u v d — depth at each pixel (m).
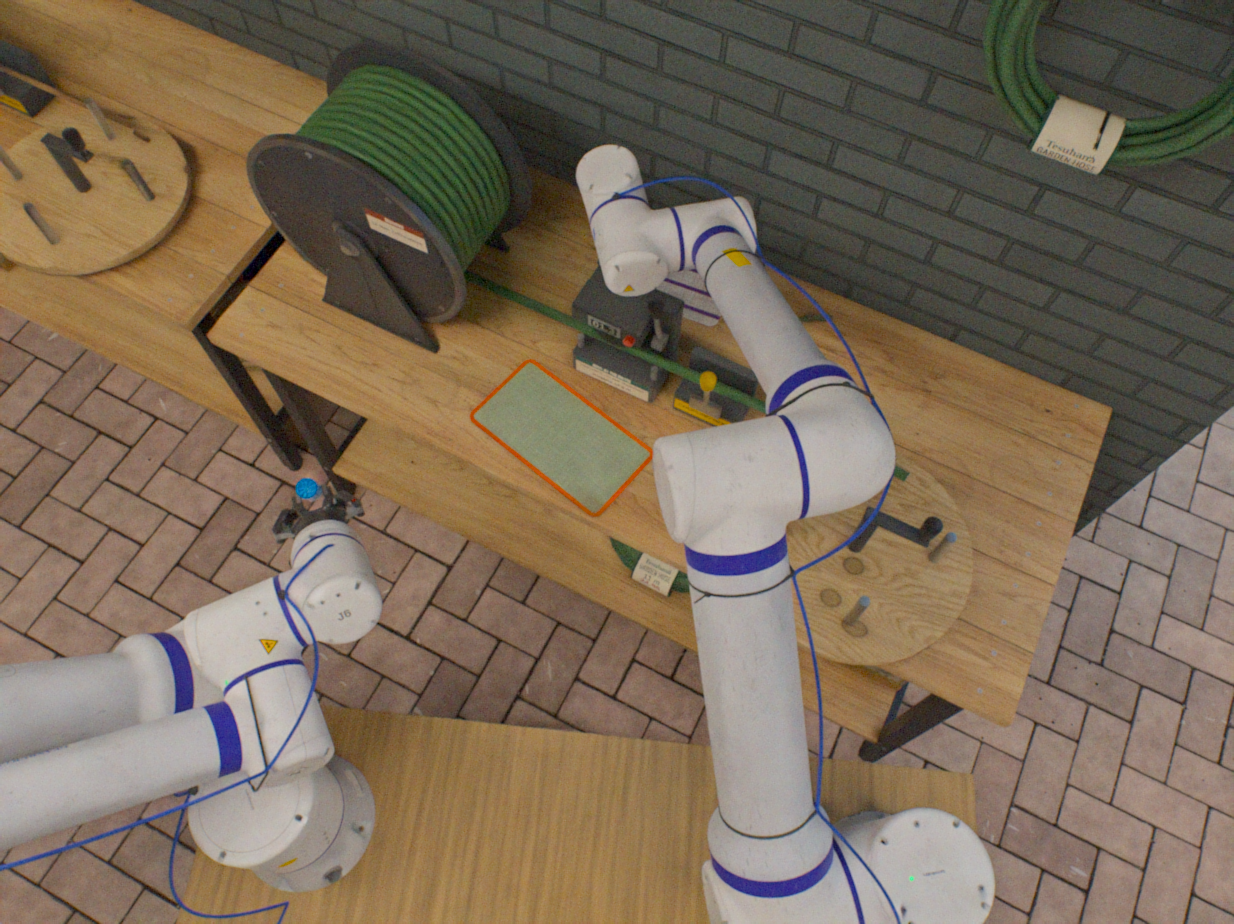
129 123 1.966
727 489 1.019
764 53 1.532
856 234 1.767
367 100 1.556
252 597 1.219
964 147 1.501
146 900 2.131
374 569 2.480
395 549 2.505
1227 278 1.475
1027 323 1.750
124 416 2.656
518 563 2.294
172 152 1.975
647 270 1.475
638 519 1.697
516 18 1.721
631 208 1.491
